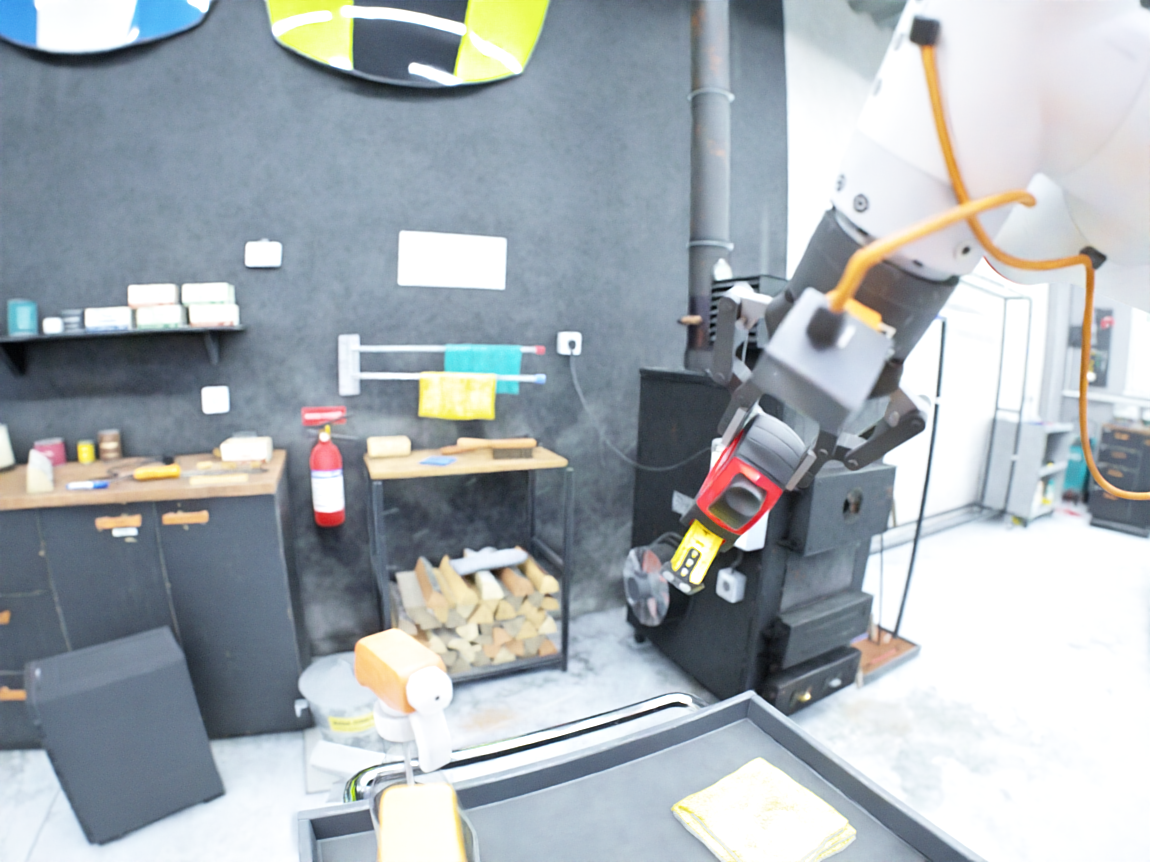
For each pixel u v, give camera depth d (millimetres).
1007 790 1265
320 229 1791
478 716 1790
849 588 1785
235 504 1400
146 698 1080
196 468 1528
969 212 150
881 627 2314
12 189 1254
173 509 1321
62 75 1240
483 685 1980
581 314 2306
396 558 2148
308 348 1858
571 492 1957
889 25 2785
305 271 1799
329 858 362
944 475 3958
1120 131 122
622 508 2580
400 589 1945
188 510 1341
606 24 2080
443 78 1785
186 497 1317
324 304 1853
